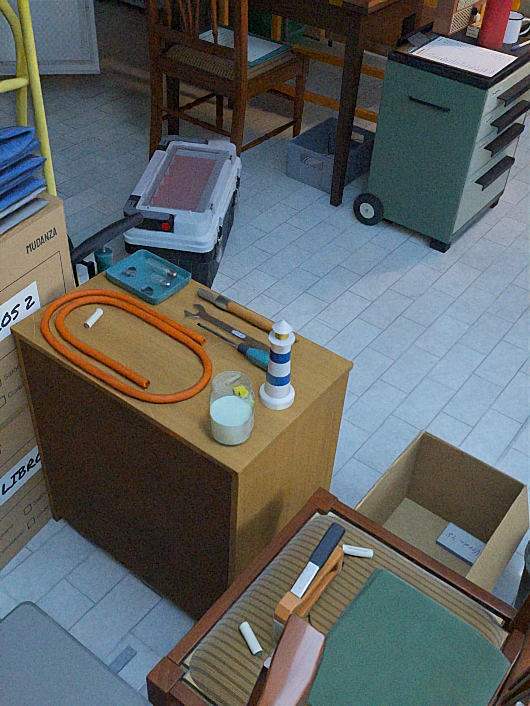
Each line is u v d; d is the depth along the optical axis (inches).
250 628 43.55
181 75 110.11
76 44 131.85
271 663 23.86
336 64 145.45
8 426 59.78
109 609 64.23
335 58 145.12
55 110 134.57
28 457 63.65
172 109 115.01
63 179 116.91
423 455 69.78
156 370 52.88
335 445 59.67
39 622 35.16
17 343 56.43
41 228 54.78
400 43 98.95
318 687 41.42
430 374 88.13
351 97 103.57
